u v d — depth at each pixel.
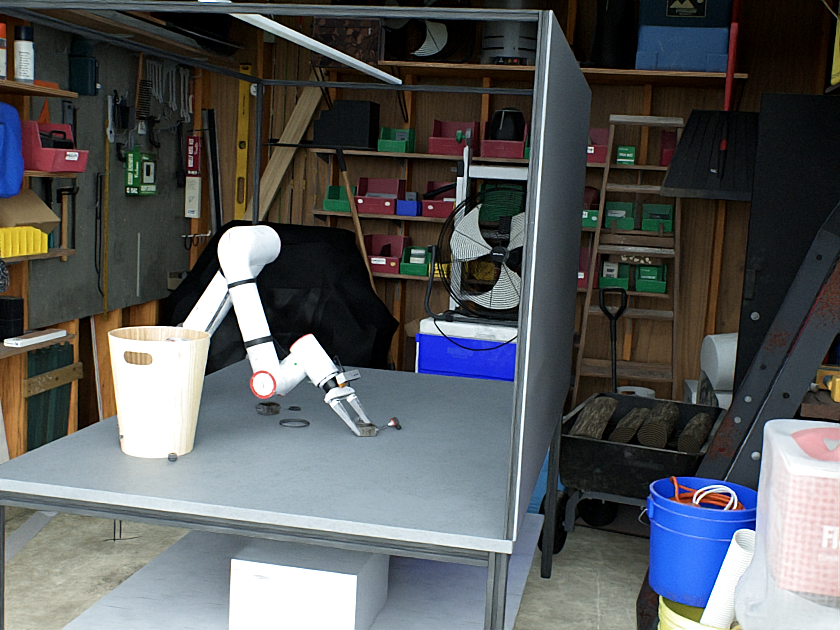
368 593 2.786
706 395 4.864
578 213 3.481
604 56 4.997
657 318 4.858
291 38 2.669
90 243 4.624
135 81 4.925
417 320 5.673
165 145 5.302
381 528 2.205
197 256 5.753
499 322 4.534
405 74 5.436
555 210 2.488
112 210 4.801
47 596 3.485
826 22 5.011
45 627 3.255
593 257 4.897
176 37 4.696
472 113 5.512
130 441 2.616
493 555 2.173
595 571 3.990
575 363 5.565
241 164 5.745
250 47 5.693
